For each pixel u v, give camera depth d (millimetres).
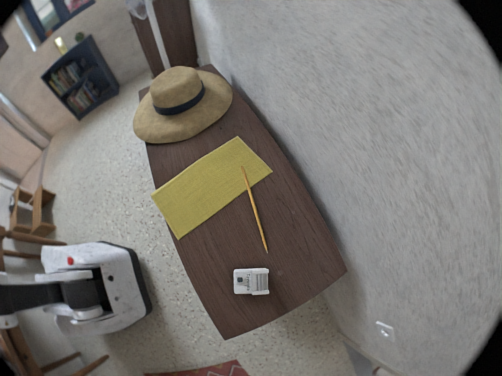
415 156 150
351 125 256
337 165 347
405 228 203
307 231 378
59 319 297
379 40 104
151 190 930
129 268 649
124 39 885
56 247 440
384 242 267
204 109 478
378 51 119
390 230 244
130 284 605
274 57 341
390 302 255
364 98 197
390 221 239
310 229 380
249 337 667
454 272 82
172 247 827
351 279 435
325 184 424
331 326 669
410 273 193
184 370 556
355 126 247
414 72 89
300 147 463
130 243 820
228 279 341
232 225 382
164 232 852
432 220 139
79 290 339
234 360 605
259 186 414
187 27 689
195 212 388
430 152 121
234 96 523
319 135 361
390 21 66
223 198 400
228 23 400
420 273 165
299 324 688
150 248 818
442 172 108
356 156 279
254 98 574
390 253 252
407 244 201
